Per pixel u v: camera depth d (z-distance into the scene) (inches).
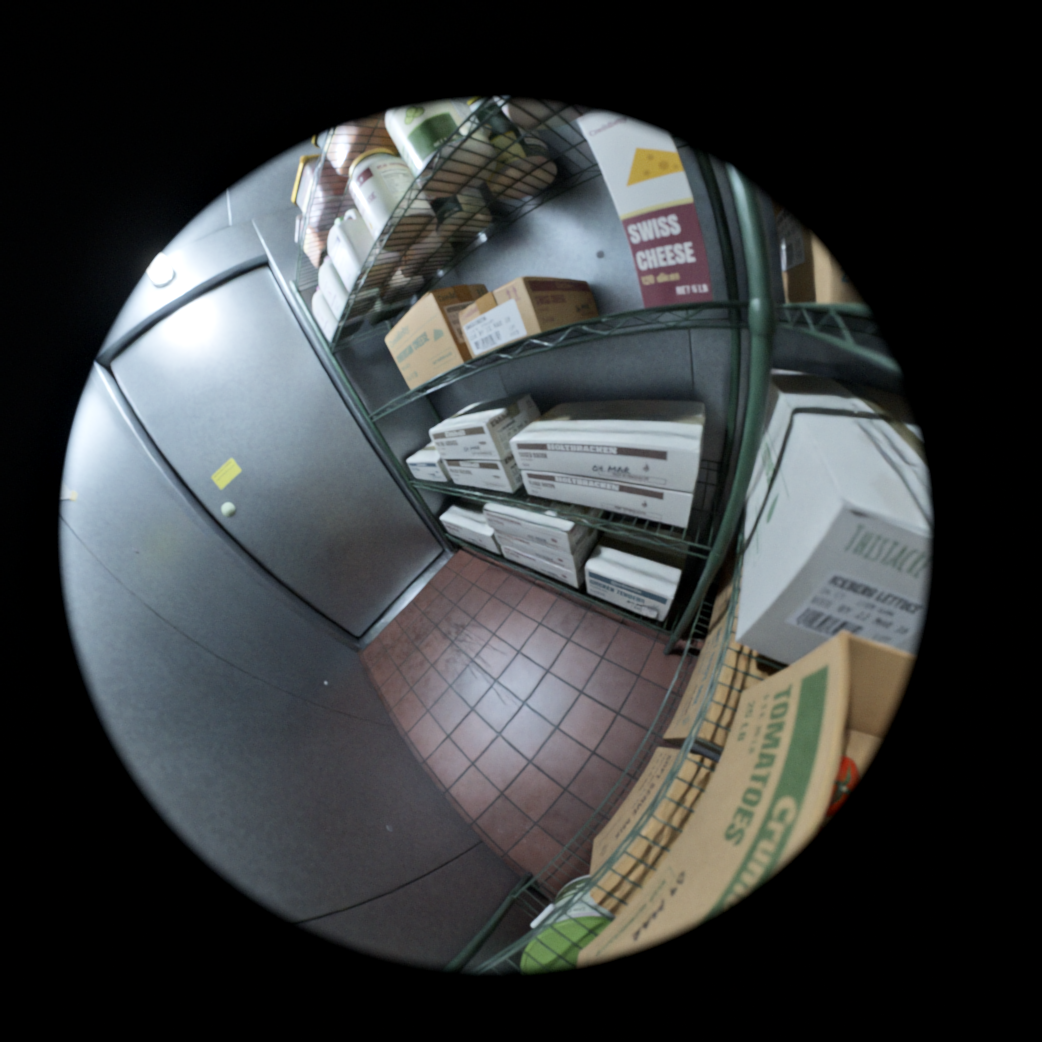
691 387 17.38
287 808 7.86
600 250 12.59
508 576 50.18
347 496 43.34
